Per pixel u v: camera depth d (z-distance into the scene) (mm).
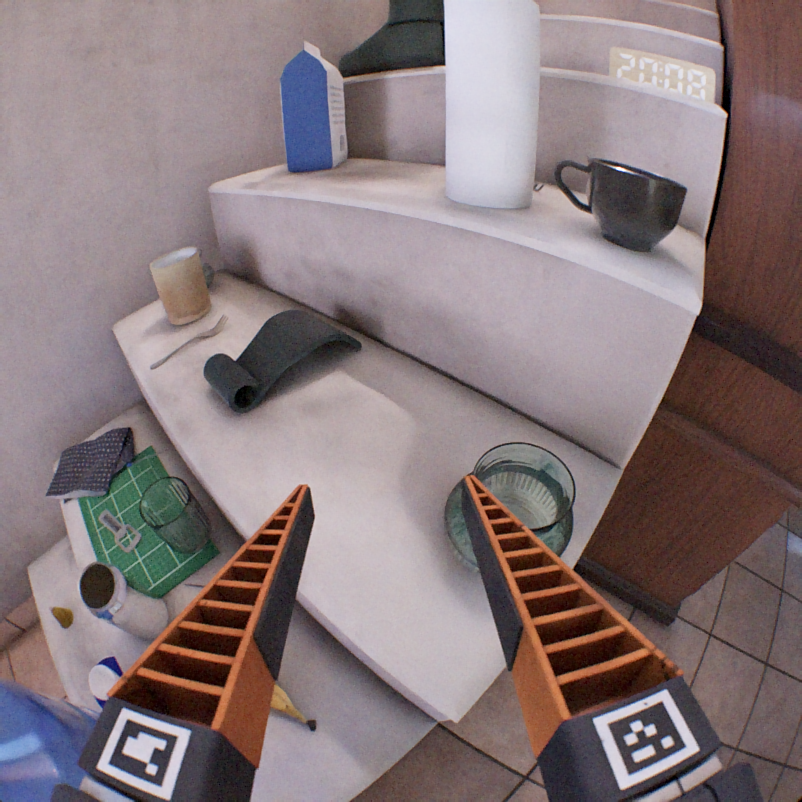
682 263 241
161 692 59
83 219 438
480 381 399
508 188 301
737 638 729
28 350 442
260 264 597
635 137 337
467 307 359
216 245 675
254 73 520
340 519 289
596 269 250
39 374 476
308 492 153
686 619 846
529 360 341
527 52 216
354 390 404
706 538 675
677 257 251
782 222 335
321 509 296
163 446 580
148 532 450
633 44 375
